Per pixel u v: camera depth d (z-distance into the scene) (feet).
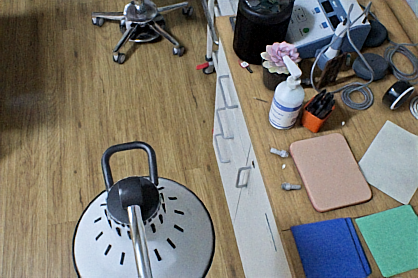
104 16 8.213
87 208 2.233
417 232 3.195
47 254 6.067
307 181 3.384
